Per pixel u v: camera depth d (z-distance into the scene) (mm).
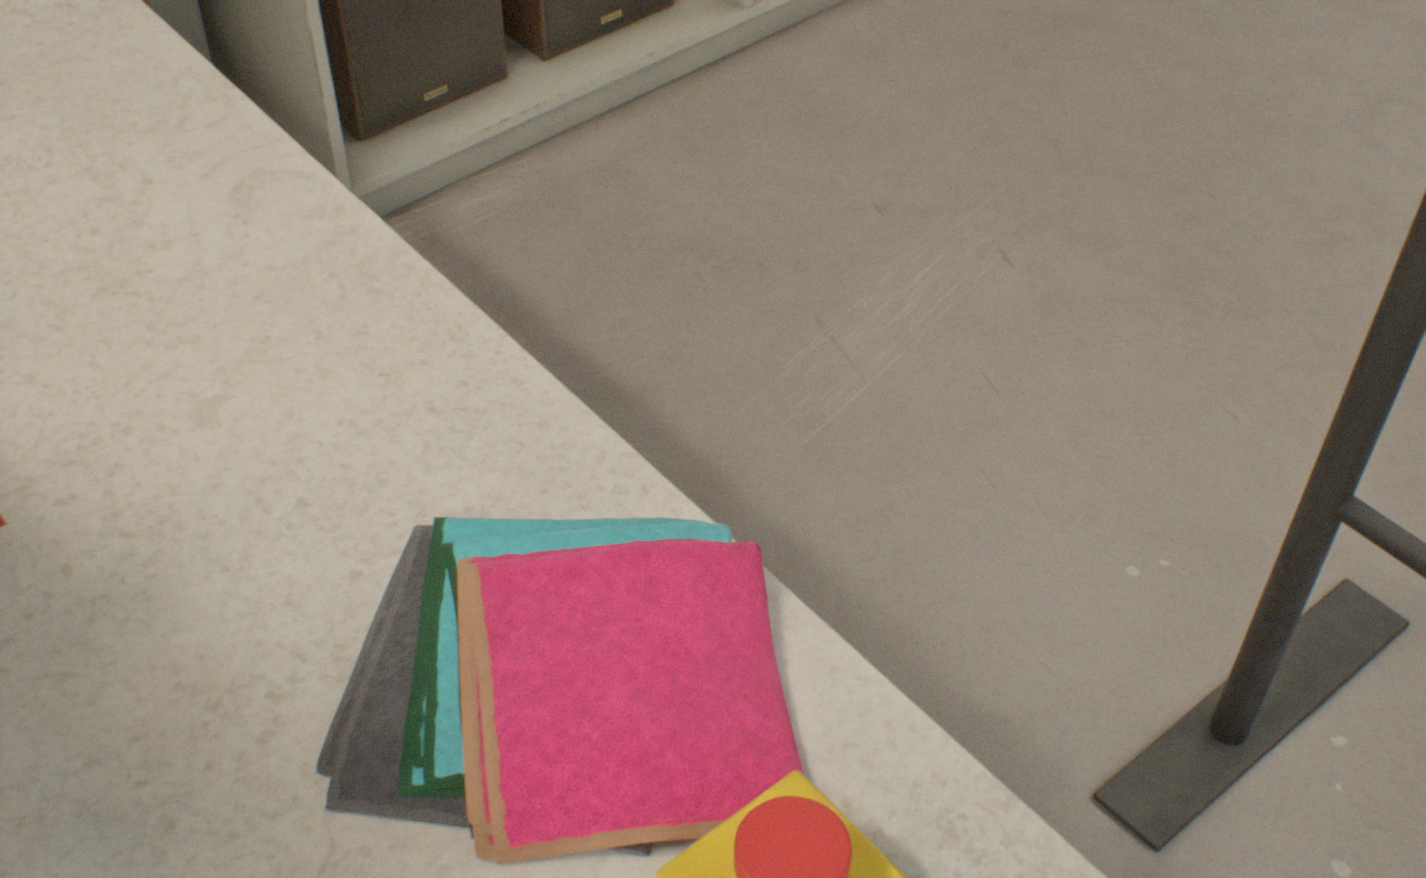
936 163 2276
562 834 630
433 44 2137
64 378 814
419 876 628
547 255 2124
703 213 2190
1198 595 1752
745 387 1961
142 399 805
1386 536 1335
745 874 544
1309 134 2339
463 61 2188
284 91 2058
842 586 1752
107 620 710
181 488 764
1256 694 1550
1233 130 2342
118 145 948
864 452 1890
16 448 780
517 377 820
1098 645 1704
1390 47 2499
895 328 2038
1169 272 2122
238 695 685
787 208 2200
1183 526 1820
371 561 736
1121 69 2445
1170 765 1595
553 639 673
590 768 635
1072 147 2307
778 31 2501
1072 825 1556
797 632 713
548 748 639
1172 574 1772
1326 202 2230
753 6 2402
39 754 663
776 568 1768
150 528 747
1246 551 1796
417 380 817
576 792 632
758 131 2321
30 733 670
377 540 745
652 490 769
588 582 694
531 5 2242
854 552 1785
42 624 708
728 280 2096
